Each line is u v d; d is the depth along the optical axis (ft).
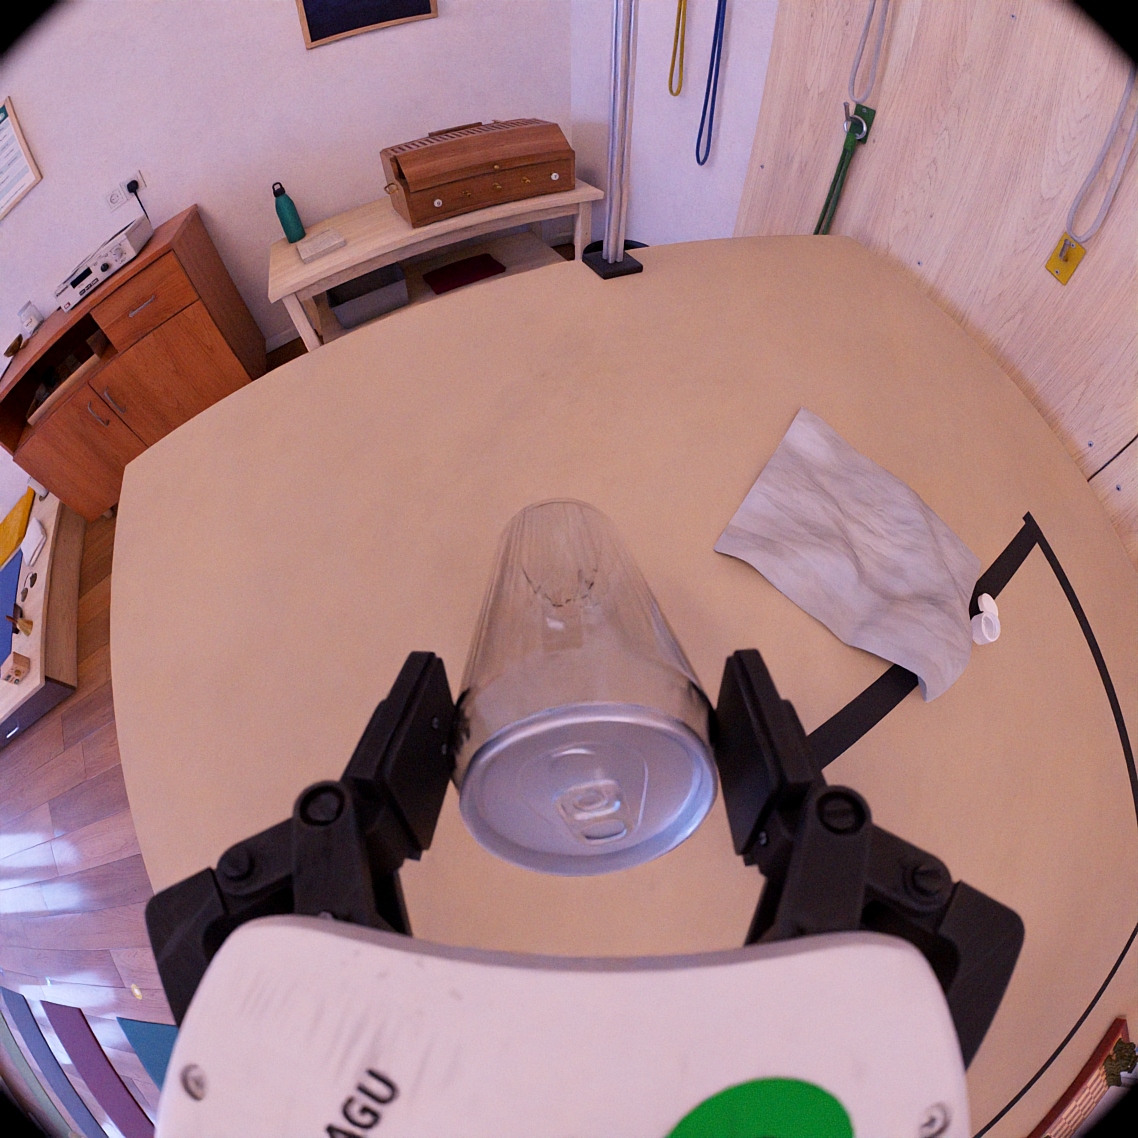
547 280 1.620
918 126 1.232
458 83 3.182
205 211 3.041
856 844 0.174
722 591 1.063
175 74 1.281
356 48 2.232
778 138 2.207
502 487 1.191
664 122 3.080
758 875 0.791
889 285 1.776
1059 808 0.723
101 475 3.540
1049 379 1.478
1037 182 0.810
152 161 2.035
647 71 2.680
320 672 0.990
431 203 3.406
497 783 0.287
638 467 1.213
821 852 0.176
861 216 2.116
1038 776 0.786
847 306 1.622
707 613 1.041
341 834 0.199
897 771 0.859
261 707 0.949
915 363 1.477
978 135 0.929
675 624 1.032
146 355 2.973
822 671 0.974
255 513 1.183
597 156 4.302
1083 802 0.705
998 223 1.239
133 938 2.116
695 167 3.220
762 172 2.583
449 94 3.285
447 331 1.486
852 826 0.191
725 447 1.243
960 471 1.234
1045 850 0.677
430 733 0.307
